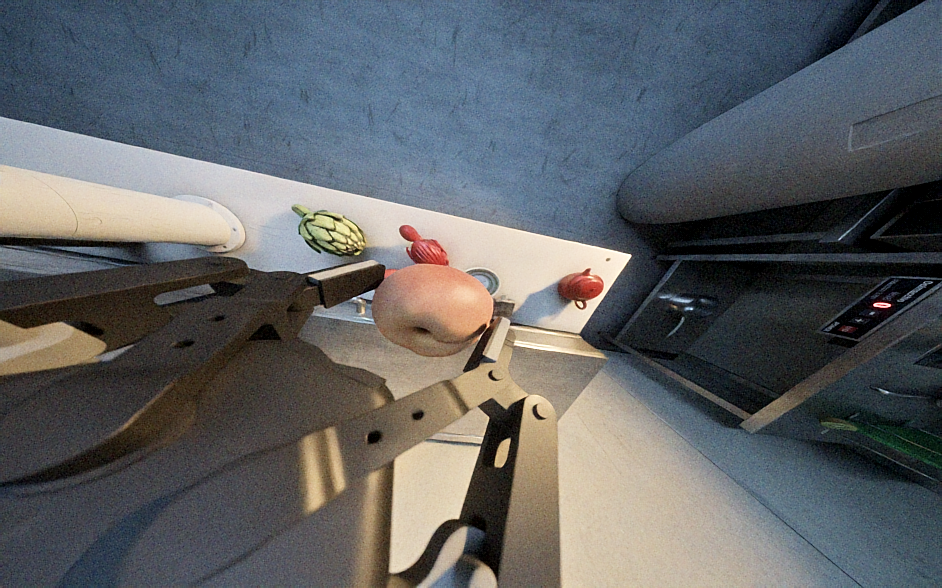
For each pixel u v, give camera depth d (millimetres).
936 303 468
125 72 826
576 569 323
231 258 66
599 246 1210
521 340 375
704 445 662
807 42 841
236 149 951
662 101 914
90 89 846
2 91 841
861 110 401
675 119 945
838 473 655
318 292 78
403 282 88
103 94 854
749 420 680
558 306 441
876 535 474
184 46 798
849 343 619
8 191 176
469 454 477
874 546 449
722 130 615
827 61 455
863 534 471
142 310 51
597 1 775
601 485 465
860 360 532
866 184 473
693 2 782
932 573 417
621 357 1340
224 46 801
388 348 346
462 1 765
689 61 857
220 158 965
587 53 838
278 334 59
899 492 624
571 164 1015
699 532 409
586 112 924
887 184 463
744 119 567
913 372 548
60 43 786
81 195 211
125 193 244
